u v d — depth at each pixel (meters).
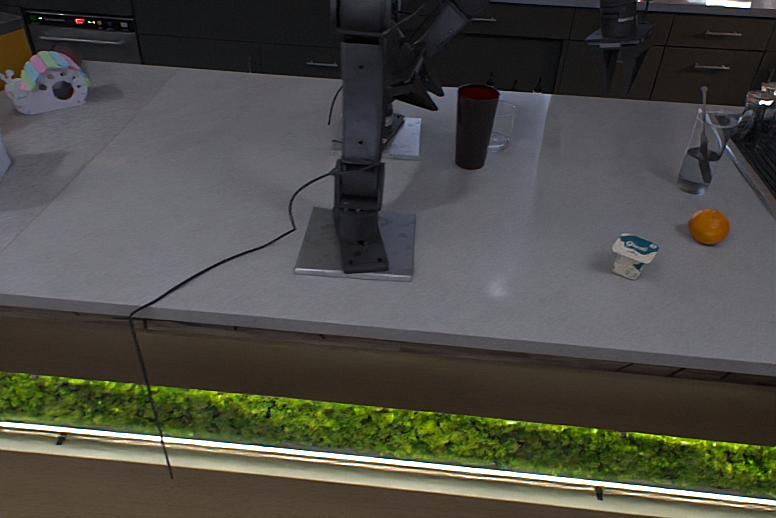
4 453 1.499
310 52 2.702
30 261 1.050
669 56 2.579
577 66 2.634
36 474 1.517
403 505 1.465
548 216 1.217
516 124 1.541
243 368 1.243
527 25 2.557
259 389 1.297
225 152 1.374
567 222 1.203
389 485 1.453
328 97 1.629
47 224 1.135
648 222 1.213
